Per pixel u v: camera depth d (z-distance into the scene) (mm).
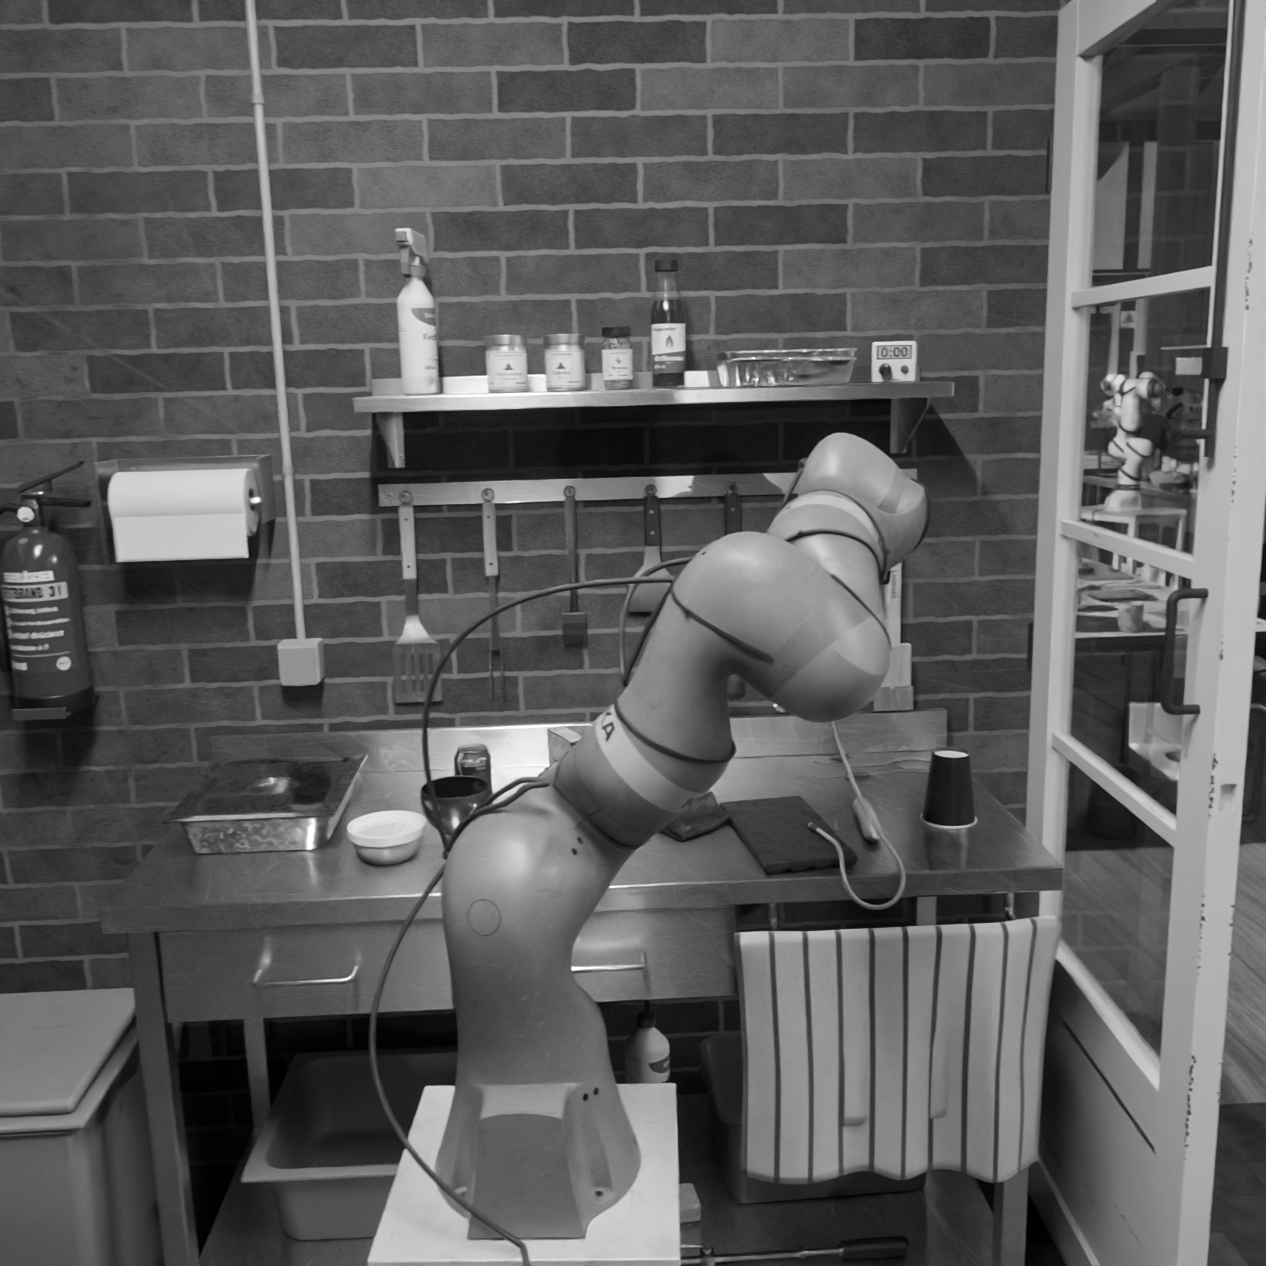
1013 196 2228
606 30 2139
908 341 2131
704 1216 2133
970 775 1987
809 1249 2016
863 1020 1798
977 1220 2105
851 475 1508
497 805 1352
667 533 2318
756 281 2235
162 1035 1829
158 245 2171
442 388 2233
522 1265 1302
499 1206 1322
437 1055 2390
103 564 2276
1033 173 2222
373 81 2136
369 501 2278
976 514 2340
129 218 2160
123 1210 1990
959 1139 1836
